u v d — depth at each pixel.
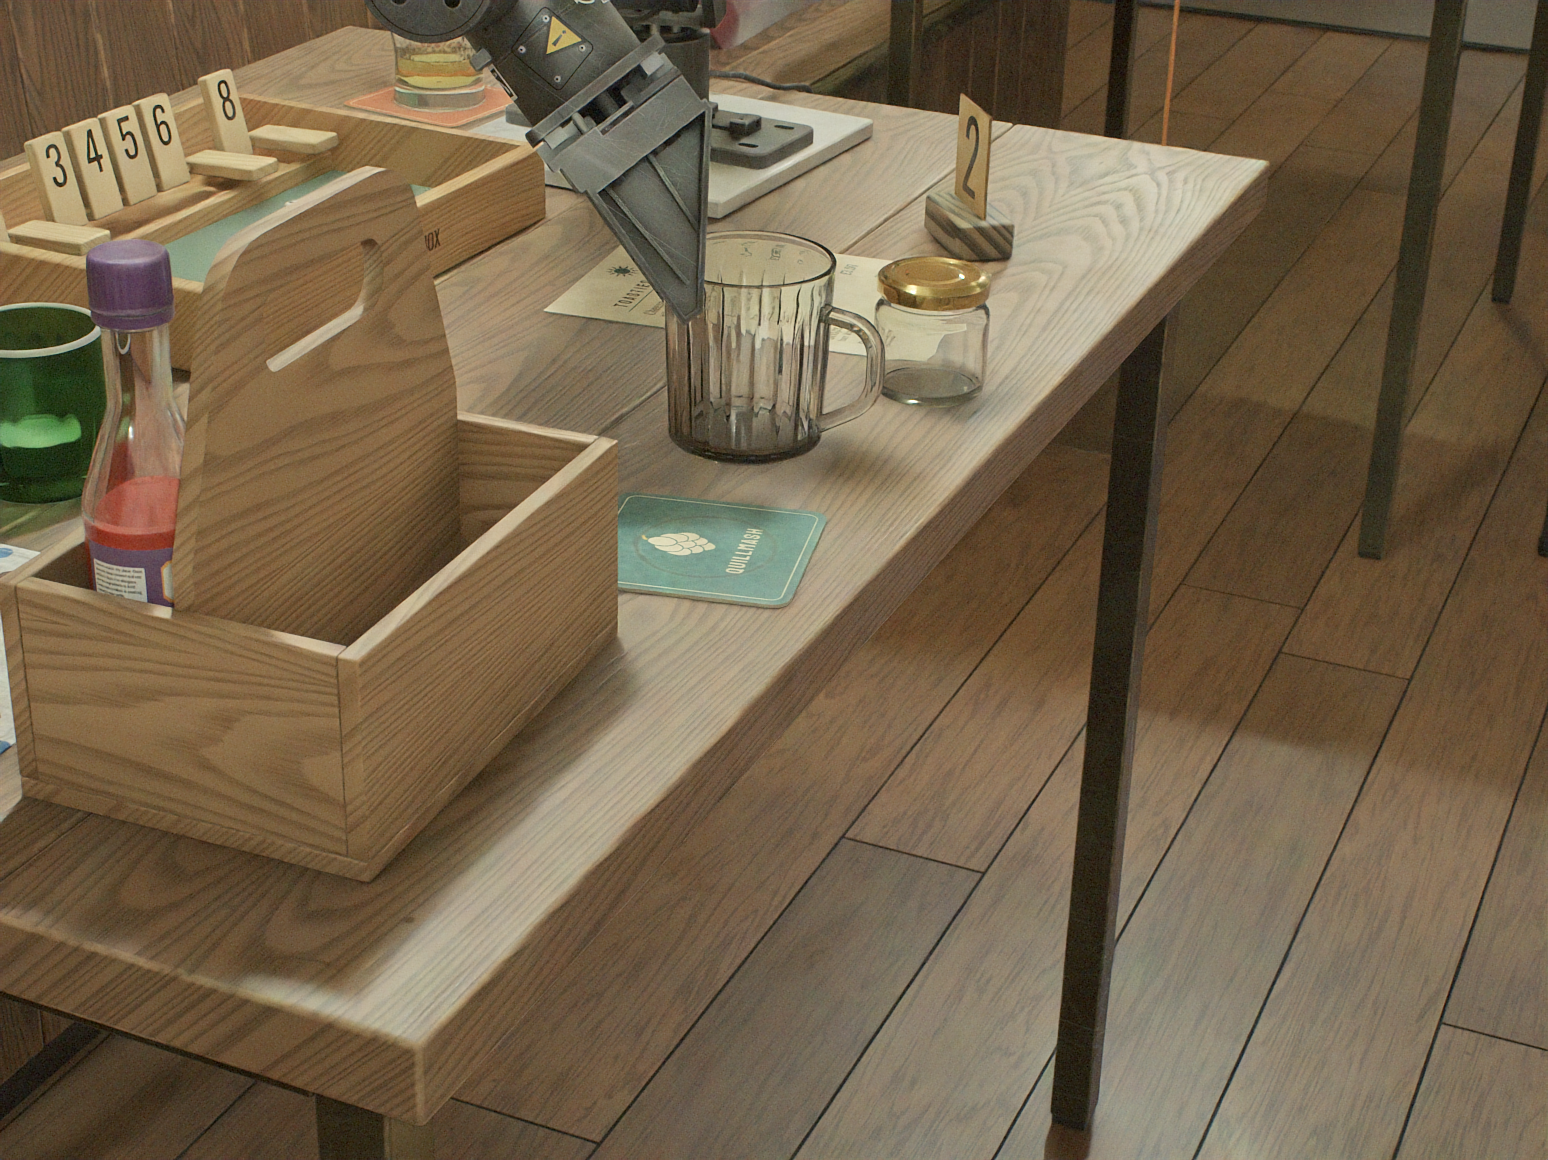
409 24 1.053
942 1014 2.058
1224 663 2.619
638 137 1.097
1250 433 3.175
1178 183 1.588
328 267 1.296
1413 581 2.807
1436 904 2.225
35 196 1.410
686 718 0.960
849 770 2.403
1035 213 1.525
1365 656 2.642
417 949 0.819
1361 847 2.306
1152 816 2.344
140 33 2.378
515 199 1.453
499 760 0.928
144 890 0.845
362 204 0.896
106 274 0.825
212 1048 0.811
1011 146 1.650
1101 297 1.395
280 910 0.837
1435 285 3.697
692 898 2.200
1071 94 4.576
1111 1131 1.930
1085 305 1.383
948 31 3.208
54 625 0.857
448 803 0.900
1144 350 1.651
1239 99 4.579
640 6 1.547
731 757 0.965
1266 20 5.119
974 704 2.526
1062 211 1.530
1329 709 2.538
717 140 1.567
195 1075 1.959
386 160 1.512
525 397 1.242
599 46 1.122
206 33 2.469
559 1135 1.907
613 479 0.985
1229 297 3.625
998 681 2.570
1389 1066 2.013
